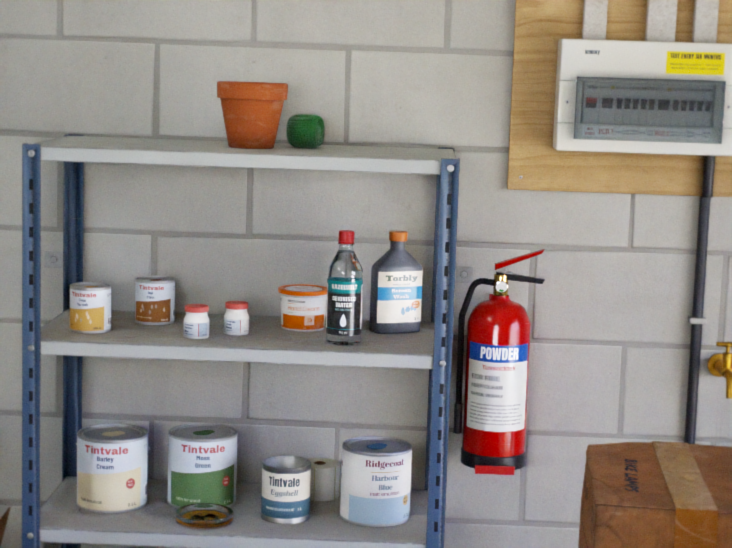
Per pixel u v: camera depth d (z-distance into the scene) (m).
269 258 3.514
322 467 3.434
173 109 3.473
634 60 3.319
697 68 3.317
